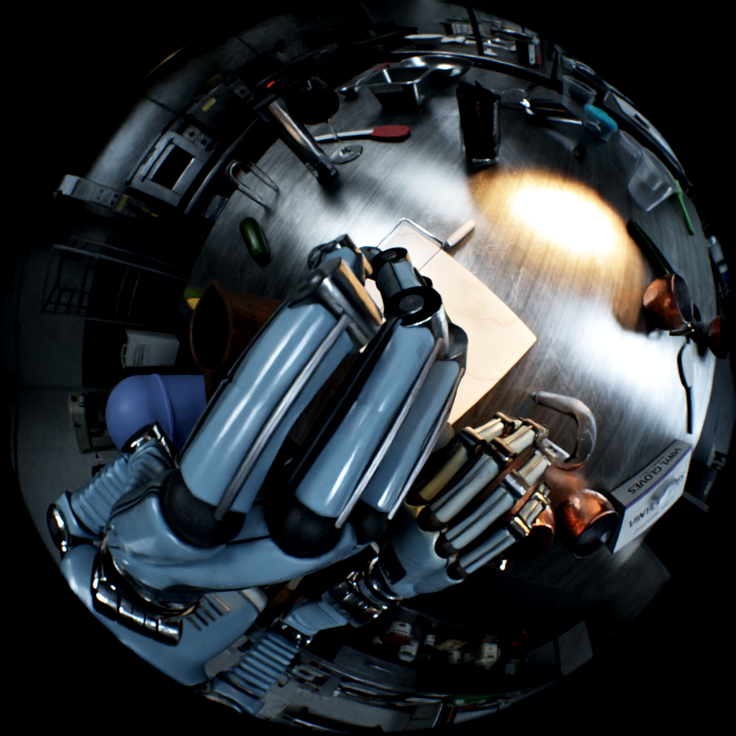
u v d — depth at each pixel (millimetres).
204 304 234
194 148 807
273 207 431
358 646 795
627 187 147
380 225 342
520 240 267
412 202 324
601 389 220
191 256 1965
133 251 1274
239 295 237
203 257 524
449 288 287
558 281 248
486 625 834
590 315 229
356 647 780
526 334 251
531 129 227
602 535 137
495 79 221
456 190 299
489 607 873
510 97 223
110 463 170
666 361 153
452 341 75
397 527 148
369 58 794
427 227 316
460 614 941
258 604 196
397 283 67
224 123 813
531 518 96
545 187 241
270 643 148
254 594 206
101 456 931
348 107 385
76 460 630
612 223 192
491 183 277
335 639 820
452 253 304
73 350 944
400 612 861
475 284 275
